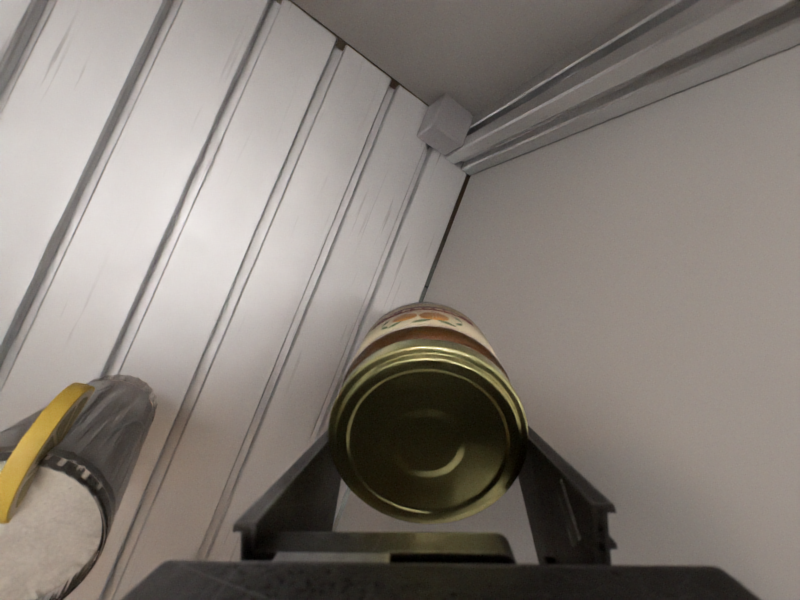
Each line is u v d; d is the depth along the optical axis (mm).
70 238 260
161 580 55
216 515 325
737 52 174
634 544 147
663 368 162
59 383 256
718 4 161
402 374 108
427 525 255
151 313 277
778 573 113
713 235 164
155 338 280
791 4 155
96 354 264
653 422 157
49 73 238
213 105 281
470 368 106
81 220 253
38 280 250
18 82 232
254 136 296
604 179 231
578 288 217
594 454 174
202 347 295
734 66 181
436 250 387
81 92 246
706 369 148
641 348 173
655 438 154
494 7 238
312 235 326
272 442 329
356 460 116
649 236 190
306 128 325
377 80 338
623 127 233
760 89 169
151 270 279
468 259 337
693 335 156
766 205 151
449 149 362
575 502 80
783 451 121
